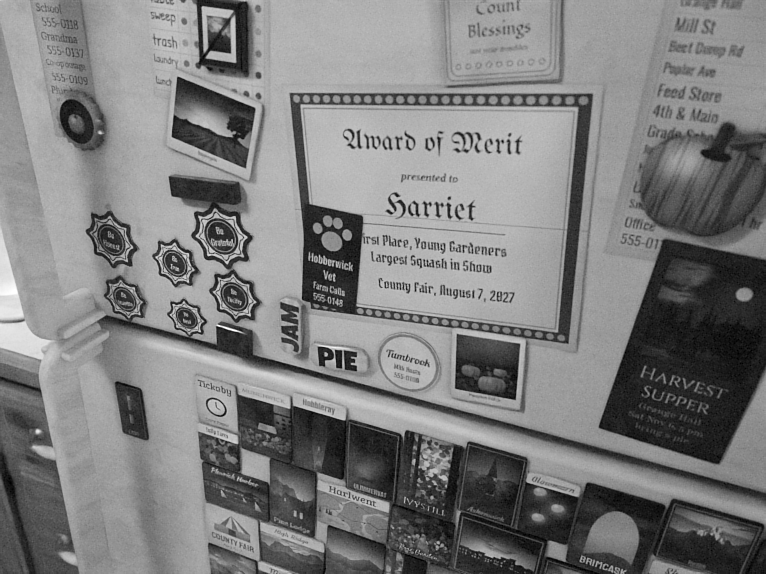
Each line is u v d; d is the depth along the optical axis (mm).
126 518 760
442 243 458
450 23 392
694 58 355
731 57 349
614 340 442
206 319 576
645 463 497
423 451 544
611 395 459
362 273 494
